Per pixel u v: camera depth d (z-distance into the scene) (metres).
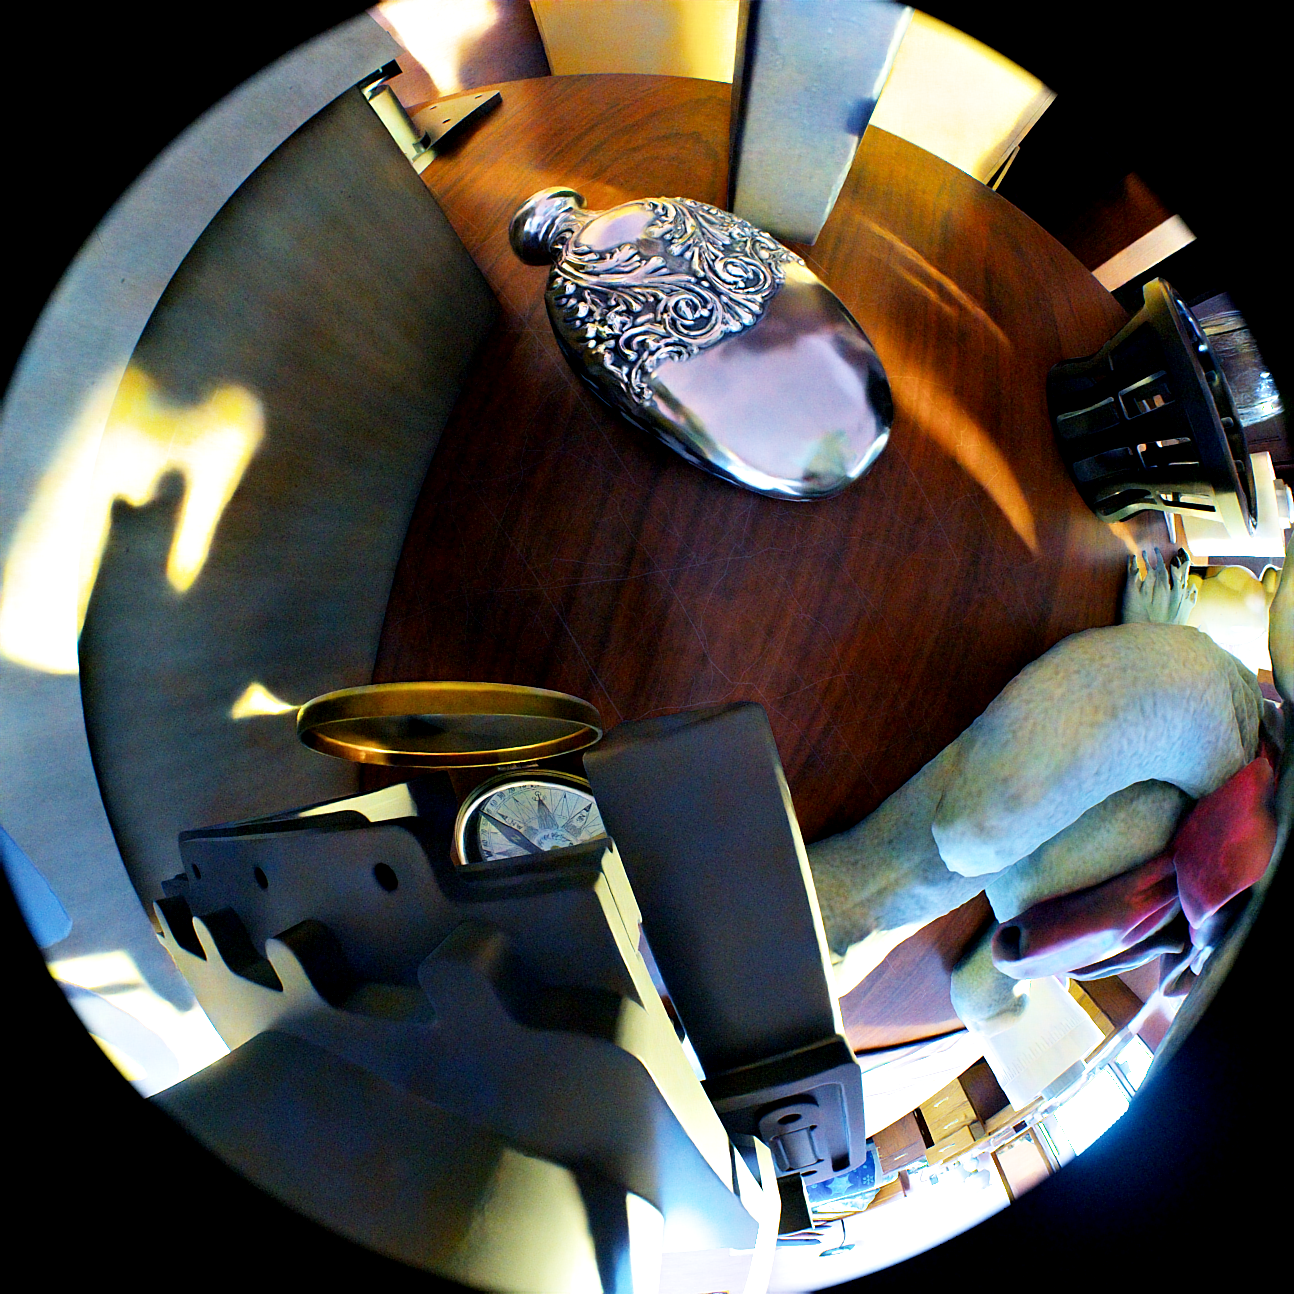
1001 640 0.116
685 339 0.085
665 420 0.095
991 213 0.088
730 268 0.080
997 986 0.093
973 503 0.112
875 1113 0.146
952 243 0.097
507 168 0.107
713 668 0.123
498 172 0.107
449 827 0.109
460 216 0.111
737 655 0.122
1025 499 0.110
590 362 0.090
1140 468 0.066
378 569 0.114
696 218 0.077
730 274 0.081
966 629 0.116
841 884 0.096
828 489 0.101
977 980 0.103
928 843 0.086
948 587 0.116
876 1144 0.798
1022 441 0.107
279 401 0.055
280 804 0.086
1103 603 0.109
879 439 0.098
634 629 0.123
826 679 0.121
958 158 0.129
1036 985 0.098
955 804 0.072
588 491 0.120
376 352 0.075
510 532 0.123
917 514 0.114
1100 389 0.071
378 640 0.127
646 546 0.121
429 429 0.112
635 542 0.121
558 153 0.104
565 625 0.124
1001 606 0.115
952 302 0.103
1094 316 0.088
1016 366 0.103
